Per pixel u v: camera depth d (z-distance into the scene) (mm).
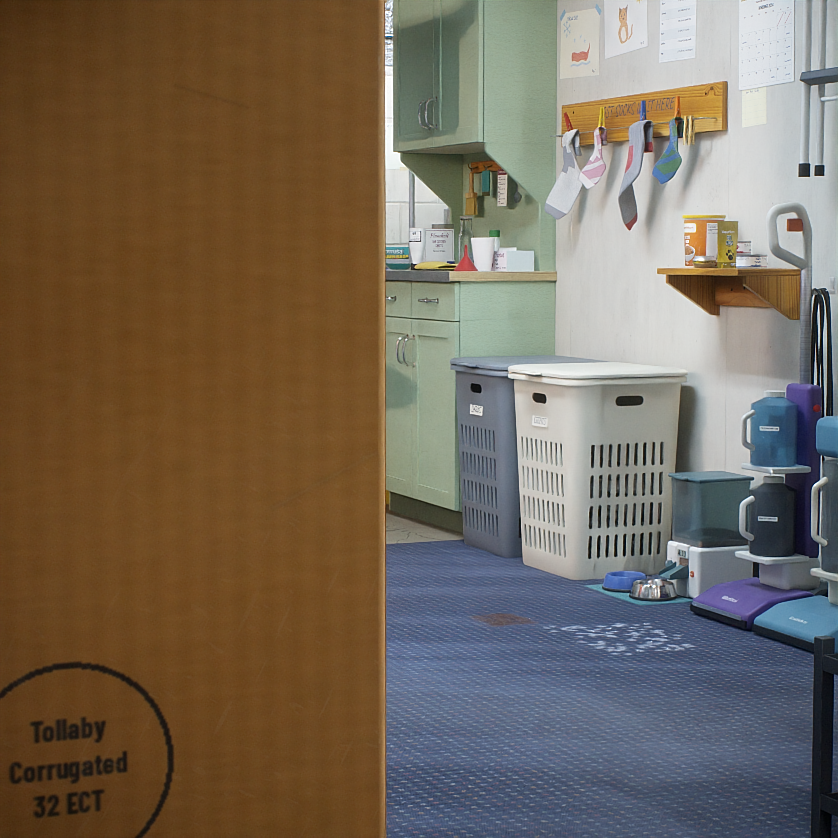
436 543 6556
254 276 461
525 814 3396
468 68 6689
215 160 455
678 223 5987
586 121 6475
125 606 454
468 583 5764
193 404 457
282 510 468
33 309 441
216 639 464
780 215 5471
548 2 6672
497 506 6260
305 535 471
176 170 451
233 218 457
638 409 5827
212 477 460
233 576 464
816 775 3239
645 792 3534
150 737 459
